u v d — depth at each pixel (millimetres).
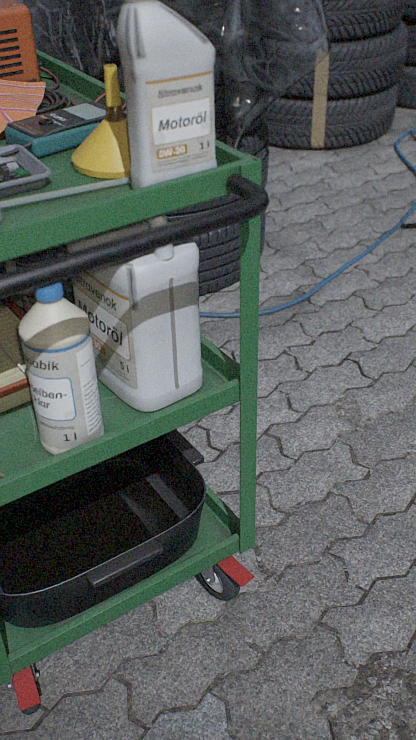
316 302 2199
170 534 1228
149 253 987
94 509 1388
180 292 1028
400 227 2568
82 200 921
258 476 1645
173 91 846
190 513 1374
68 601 1177
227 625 1348
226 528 1350
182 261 1003
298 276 2321
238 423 1782
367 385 1888
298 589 1406
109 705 1235
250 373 1103
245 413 1139
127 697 1248
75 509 1389
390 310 2158
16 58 1231
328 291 2246
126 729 1203
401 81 3449
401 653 1301
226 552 1292
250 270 1006
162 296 1012
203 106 873
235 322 2127
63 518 1372
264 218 2322
